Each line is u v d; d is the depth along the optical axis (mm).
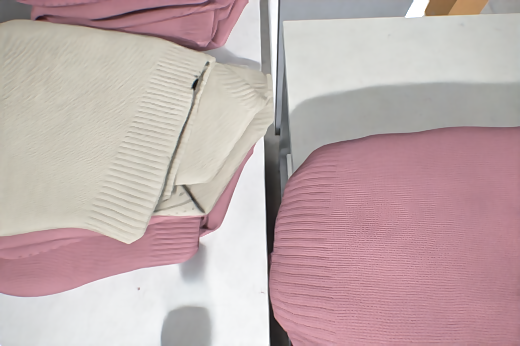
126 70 340
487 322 205
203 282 383
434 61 645
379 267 224
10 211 278
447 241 224
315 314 224
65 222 273
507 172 249
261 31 1768
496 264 217
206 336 360
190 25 493
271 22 1516
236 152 346
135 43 356
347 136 577
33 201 281
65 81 335
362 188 255
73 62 346
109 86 332
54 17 486
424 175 256
